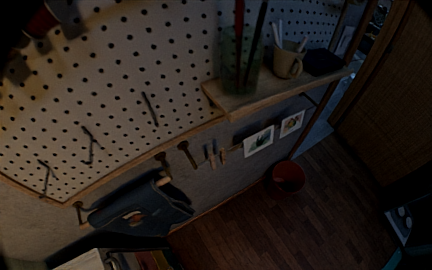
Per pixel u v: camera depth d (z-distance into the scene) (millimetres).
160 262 695
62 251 430
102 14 99
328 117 1625
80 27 94
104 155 257
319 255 1043
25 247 250
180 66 217
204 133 429
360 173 1368
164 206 436
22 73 73
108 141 241
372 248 1027
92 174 268
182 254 1049
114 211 316
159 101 247
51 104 130
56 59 99
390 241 1034
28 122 115
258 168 1001
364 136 1273
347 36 358
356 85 1139
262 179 1283
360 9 280
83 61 126
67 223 345
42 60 86
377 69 883
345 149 1495
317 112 755
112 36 127
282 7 201
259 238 1117
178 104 276
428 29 318
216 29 194
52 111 137
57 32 78
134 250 563
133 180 406
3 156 98
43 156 164
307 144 1505
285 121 459
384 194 1259
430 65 454
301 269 1001
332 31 300
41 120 131
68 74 123
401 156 976
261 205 1233
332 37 319
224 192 1008
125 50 151
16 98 83
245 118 479
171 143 340
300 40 288
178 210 528
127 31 134
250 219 1182
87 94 160
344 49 421
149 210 387
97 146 232
